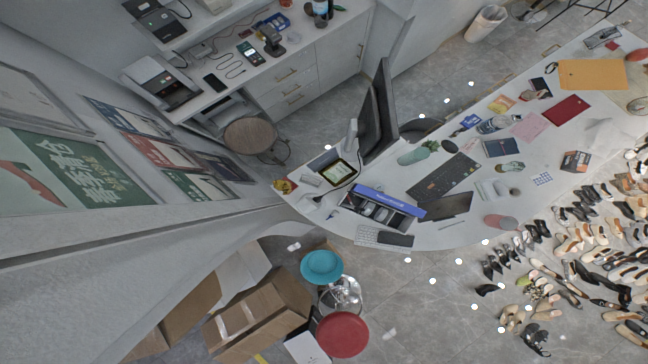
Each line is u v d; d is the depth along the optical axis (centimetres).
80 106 66.1
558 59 106.9
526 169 98.8
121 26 95.5
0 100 43.4
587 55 107.1
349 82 202.3
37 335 21.8
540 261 178.0
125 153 62.3
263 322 145.5
